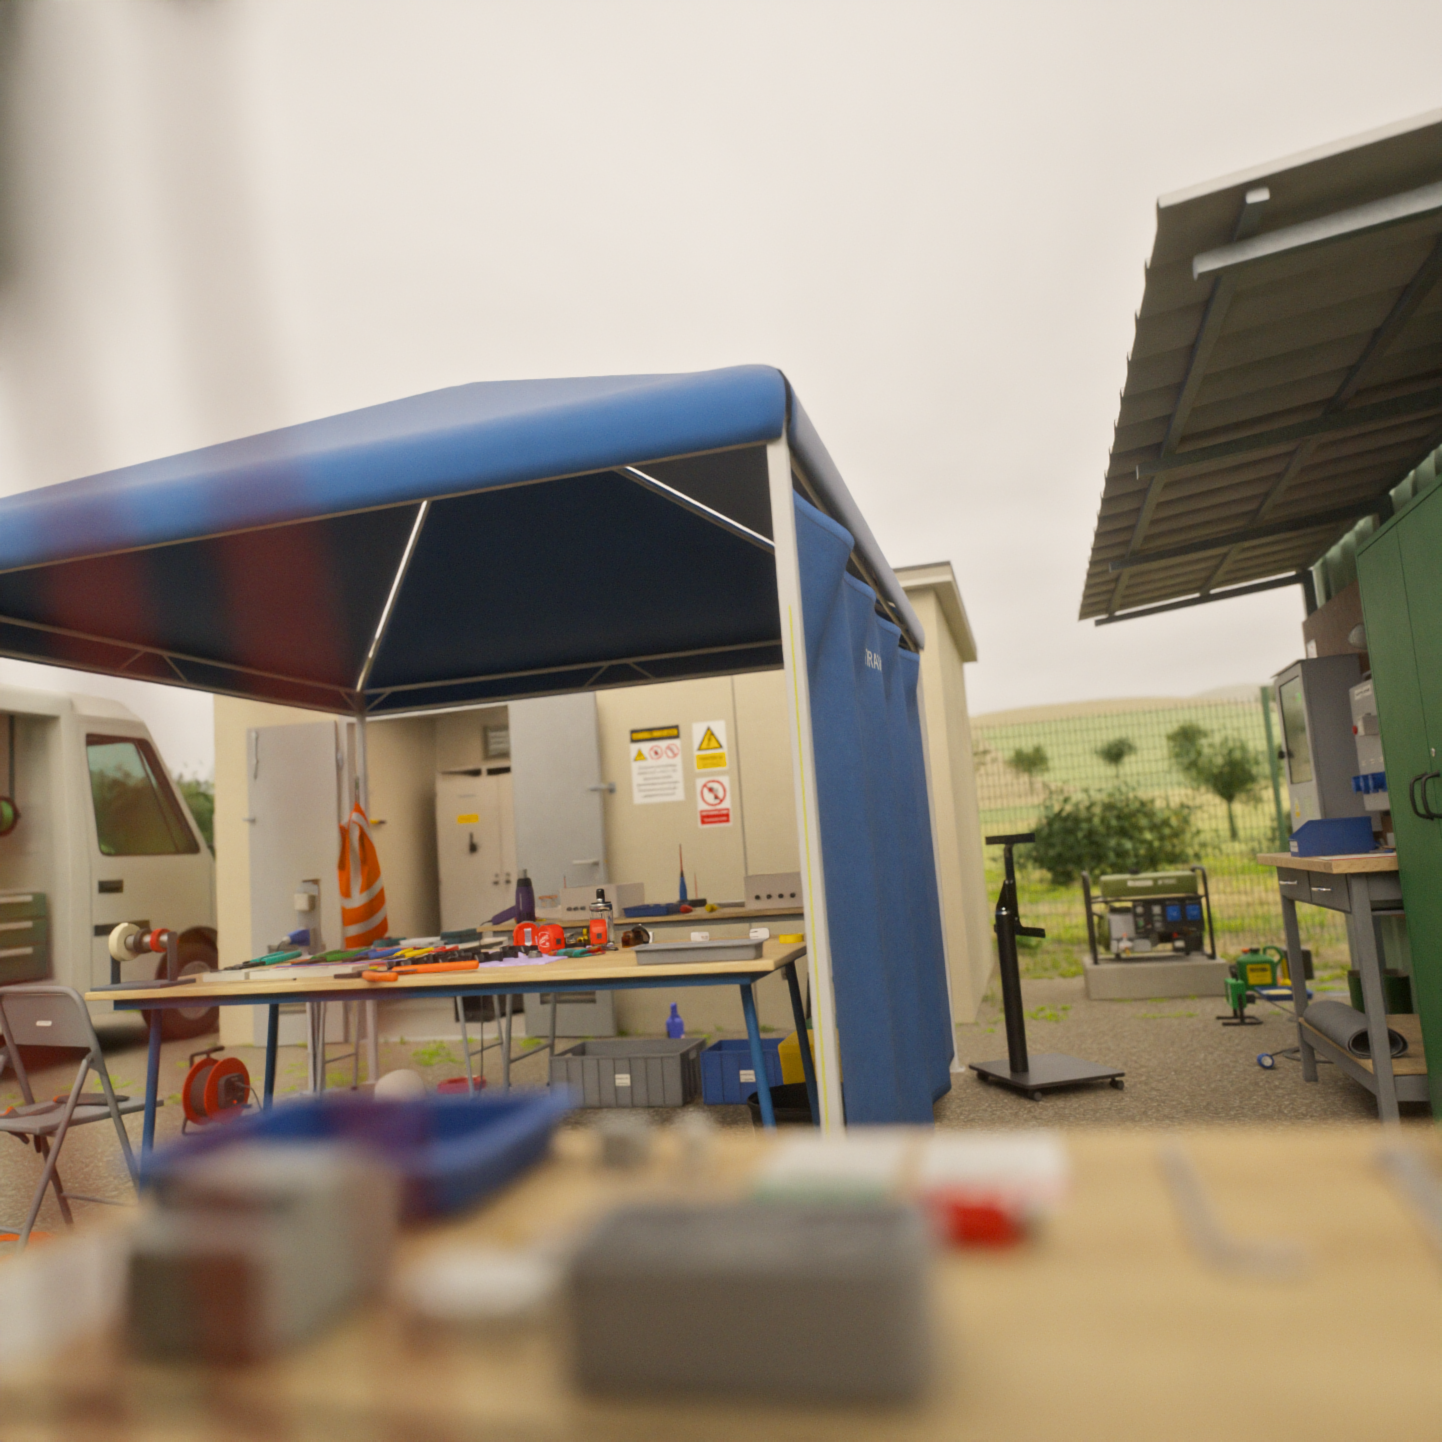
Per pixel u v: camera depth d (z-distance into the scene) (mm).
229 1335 221
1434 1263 440
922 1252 360
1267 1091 4252
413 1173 579
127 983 2919
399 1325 211
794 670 2337
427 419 3417
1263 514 4669
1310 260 2547
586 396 2896
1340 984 6574
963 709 8699
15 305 119
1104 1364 377
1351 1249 460
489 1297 429
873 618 3775
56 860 7230
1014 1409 352
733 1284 366
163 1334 432
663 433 2472
